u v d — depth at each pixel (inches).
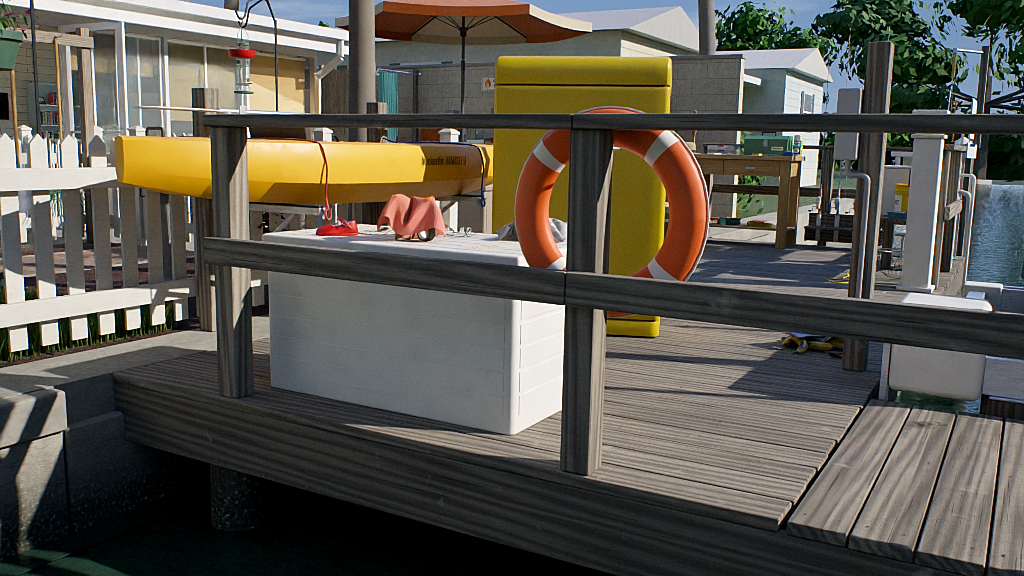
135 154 128.41
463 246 113.92
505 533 101.77
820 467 100.89
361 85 221.12
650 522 92.38
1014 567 76.23
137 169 128.89
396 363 115.97
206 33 415.15
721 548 88.81
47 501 124.77
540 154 98.90
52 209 291.33
